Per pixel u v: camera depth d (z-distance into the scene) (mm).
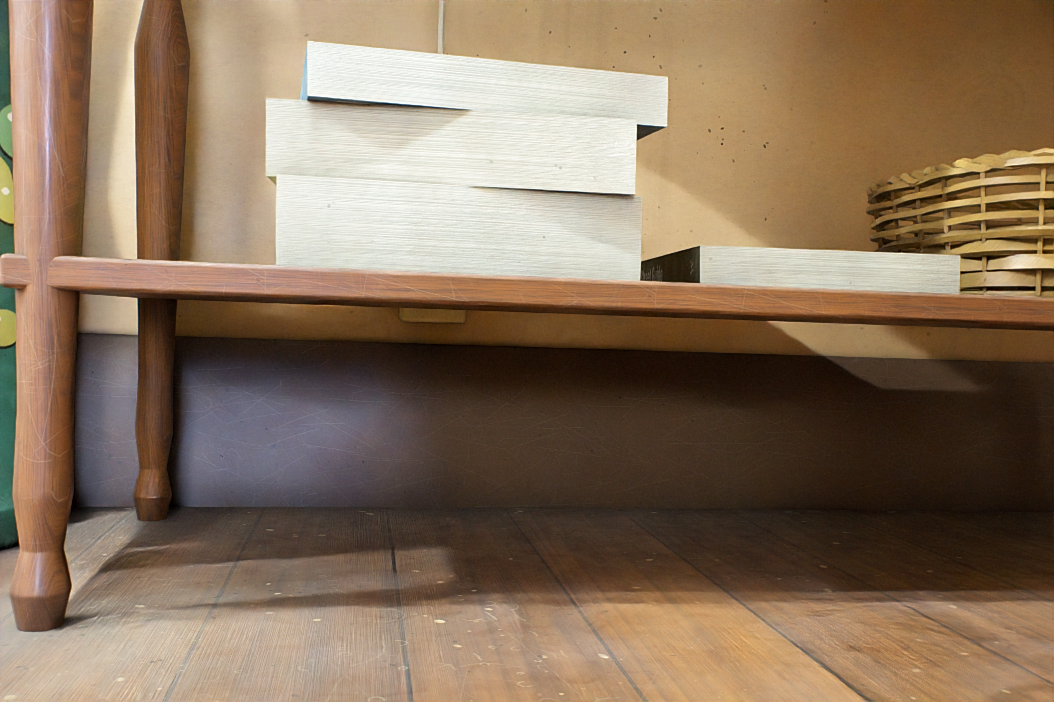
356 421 912
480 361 935
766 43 978
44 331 532
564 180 594
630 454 953
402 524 845
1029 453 1018
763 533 861
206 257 904
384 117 582
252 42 903
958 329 1020
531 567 713
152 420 821
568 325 958
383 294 558
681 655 535
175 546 742
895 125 1002
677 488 962
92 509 867
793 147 986
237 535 784
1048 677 525
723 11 970
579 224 602
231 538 773
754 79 978
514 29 940
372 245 579
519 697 468
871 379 992
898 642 573
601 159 596
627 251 609
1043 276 691
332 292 554
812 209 992
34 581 537
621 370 954
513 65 592
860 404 988
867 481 992
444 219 587
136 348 888
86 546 734
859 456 990
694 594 657
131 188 892
